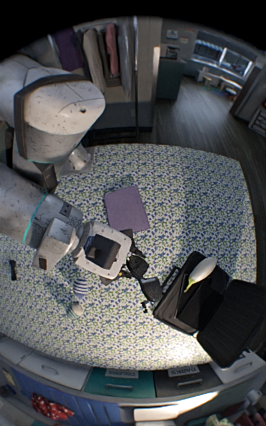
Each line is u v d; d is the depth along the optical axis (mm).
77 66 286
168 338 559
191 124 1453
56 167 155
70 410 327
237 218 605
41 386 341
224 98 1613
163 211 605
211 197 612
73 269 584
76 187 615
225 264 586
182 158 630
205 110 1508
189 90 1592
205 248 592
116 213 586
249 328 339
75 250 234
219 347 397
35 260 167
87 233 222
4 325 549
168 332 562
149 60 377
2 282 574
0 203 106
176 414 323
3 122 566
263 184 1382
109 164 625
